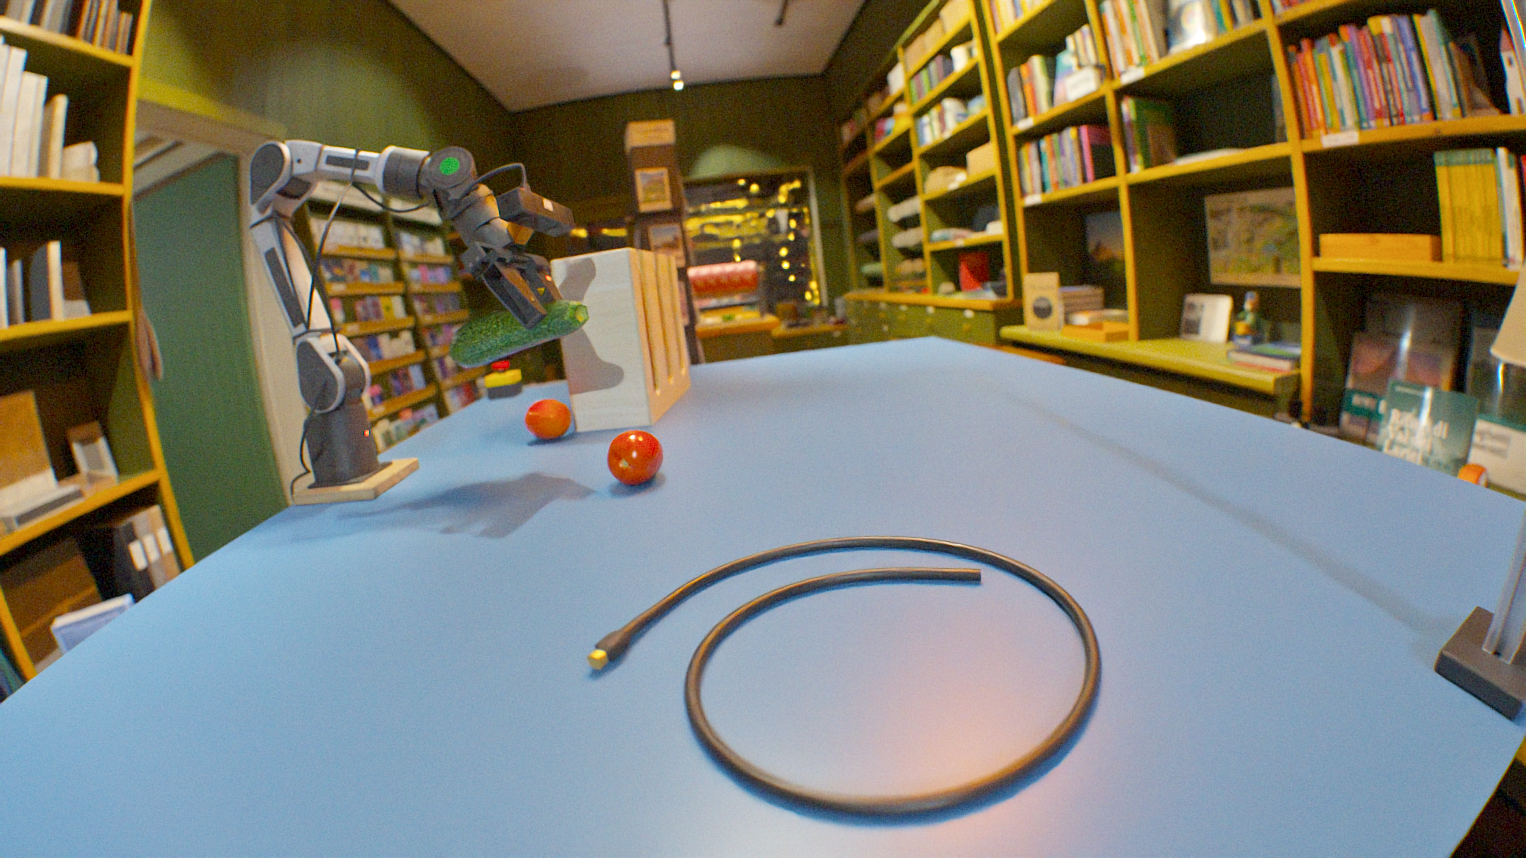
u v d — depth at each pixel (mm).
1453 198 495
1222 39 972
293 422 2219
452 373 3499
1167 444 477
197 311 2031
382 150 3037
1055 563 319
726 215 6366
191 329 2041
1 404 641
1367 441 872
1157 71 1247
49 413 835
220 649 271
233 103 1651
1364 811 89
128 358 1017
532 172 5901
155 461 1072
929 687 235
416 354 3030
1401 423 638
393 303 2931
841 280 6392
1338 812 96
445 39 3701
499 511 530
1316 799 107
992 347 2162
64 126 793
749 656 278
